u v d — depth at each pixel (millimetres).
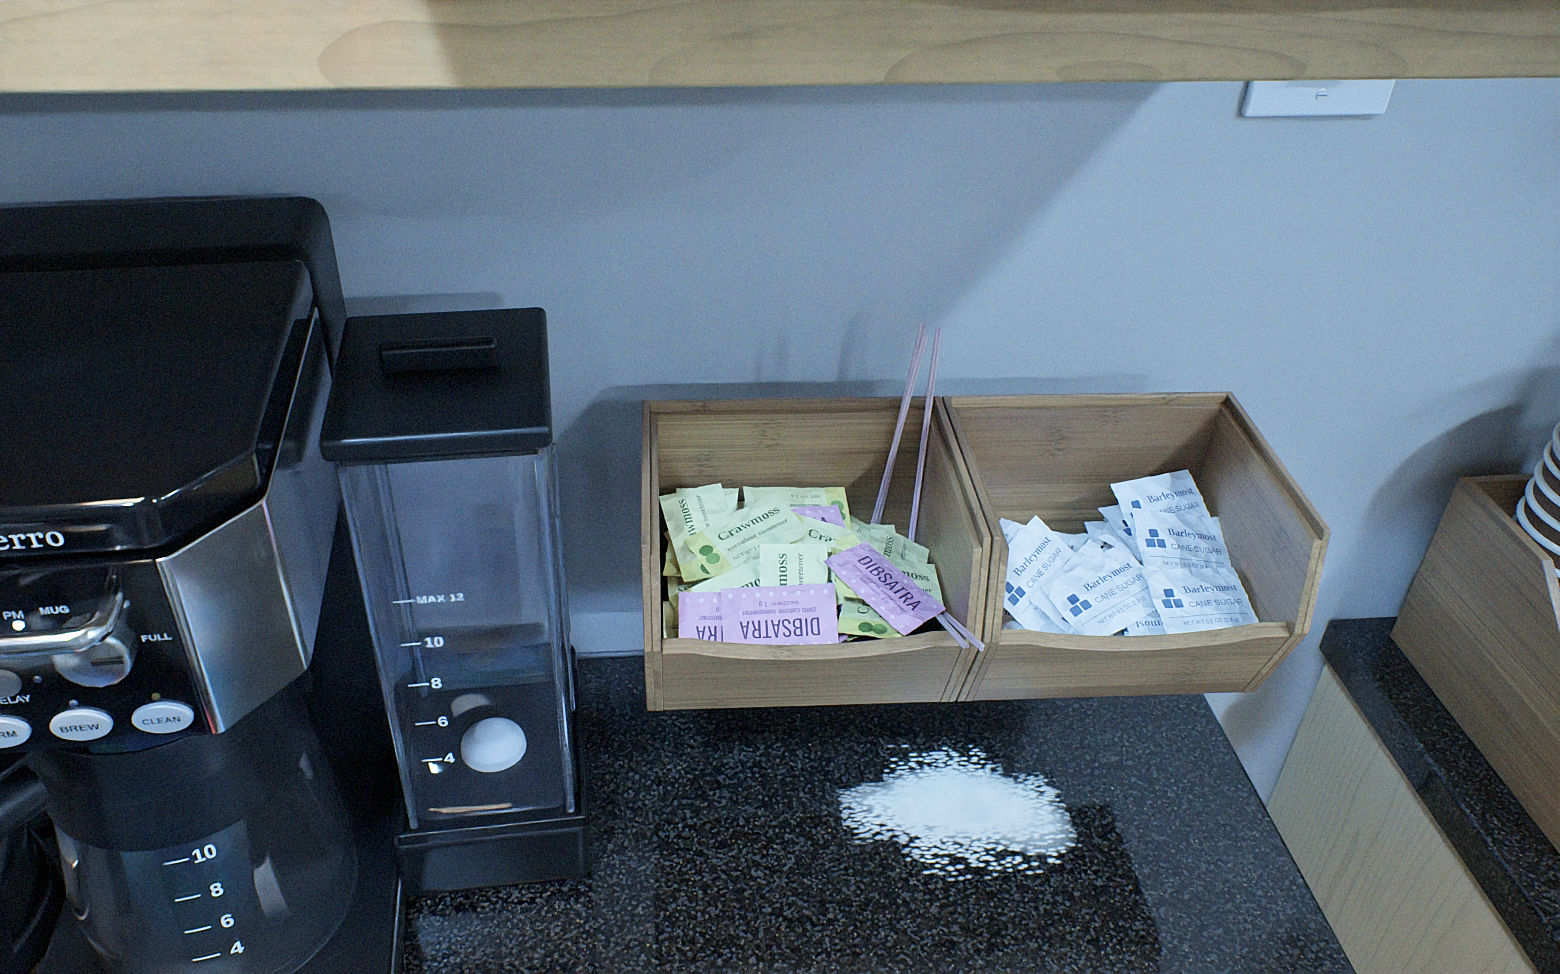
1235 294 800
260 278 567
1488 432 887
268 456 483
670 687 690
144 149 680
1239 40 375
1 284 557
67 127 669
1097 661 690
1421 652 926
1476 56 385
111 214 619
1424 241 791
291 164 692
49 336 520
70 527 432
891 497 780
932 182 735
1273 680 1019
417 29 350
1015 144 726
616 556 877
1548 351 851
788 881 770
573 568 880
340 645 733
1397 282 807
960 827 806
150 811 581
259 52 350
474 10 349
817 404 742
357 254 727
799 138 711
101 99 662
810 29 361
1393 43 380
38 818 797
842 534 737
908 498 781
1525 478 875
